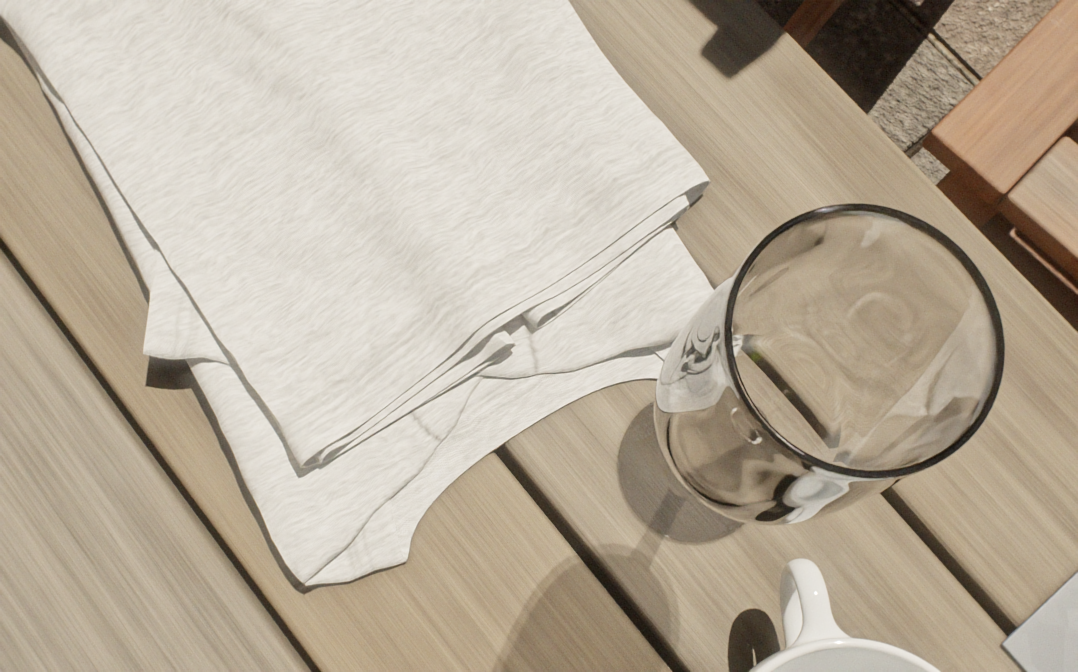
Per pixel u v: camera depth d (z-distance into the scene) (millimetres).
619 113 418
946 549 394
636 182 410
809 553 392
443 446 400
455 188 413
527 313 403
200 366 396
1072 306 849
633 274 410
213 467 400
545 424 404
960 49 1035
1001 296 415
